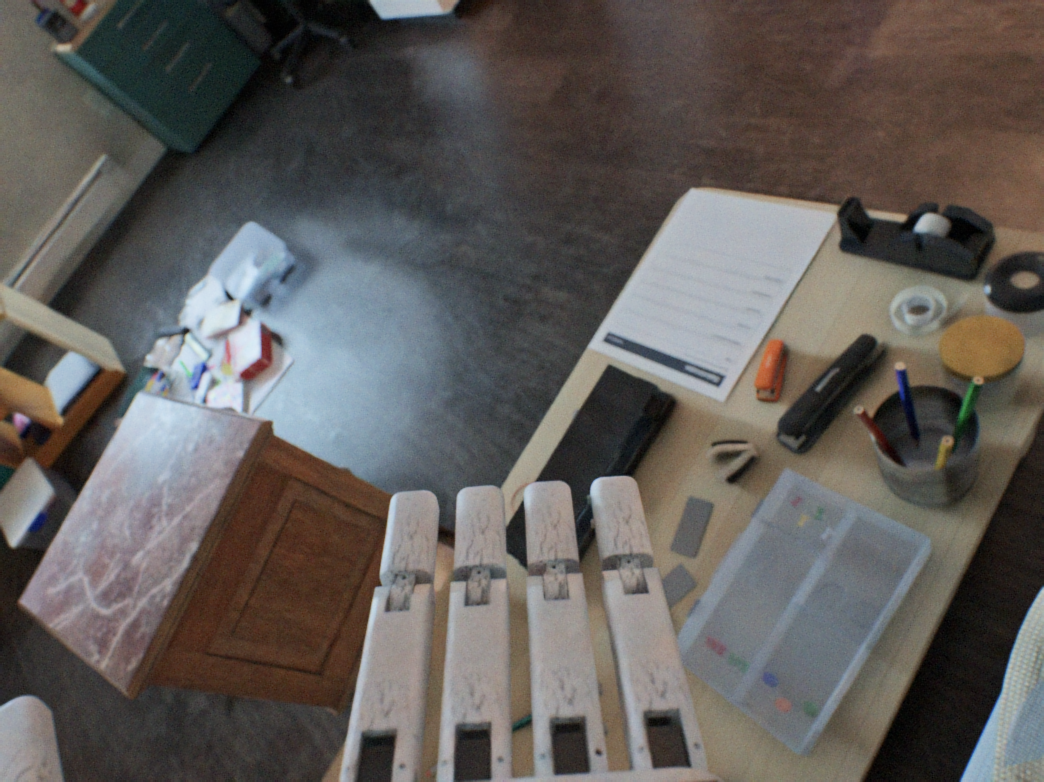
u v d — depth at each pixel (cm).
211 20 314.9
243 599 77.5
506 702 14.7
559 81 203.5
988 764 19.9
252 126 308.8
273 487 78.4
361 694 14.9
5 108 304.0
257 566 78.5
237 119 322.0
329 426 185.3
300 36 295.3
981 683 91.5
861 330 74.7
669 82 178.3
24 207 320.4
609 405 80.1
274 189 268.2
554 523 18.6
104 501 84.7
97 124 329.9
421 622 16.5
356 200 232.3
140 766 163.5
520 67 217.8
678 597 71.5
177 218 304.6
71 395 255.3
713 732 64.4
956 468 56.4
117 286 304.3
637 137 175.0
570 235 171.1
